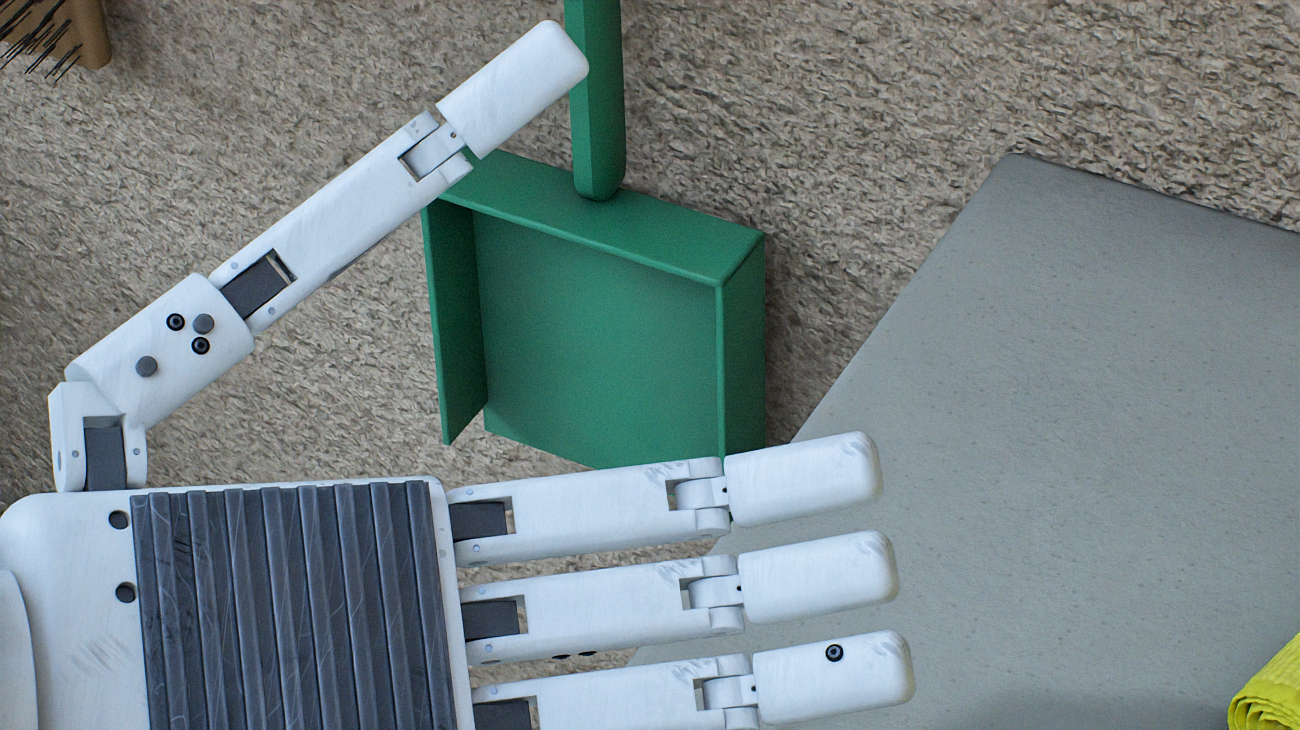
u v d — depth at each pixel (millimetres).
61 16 1081
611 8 953
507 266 1052
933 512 826
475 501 617
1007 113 939
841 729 770
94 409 594
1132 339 874
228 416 1228
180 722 573
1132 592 802
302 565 591
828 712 604
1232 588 802
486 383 1095
